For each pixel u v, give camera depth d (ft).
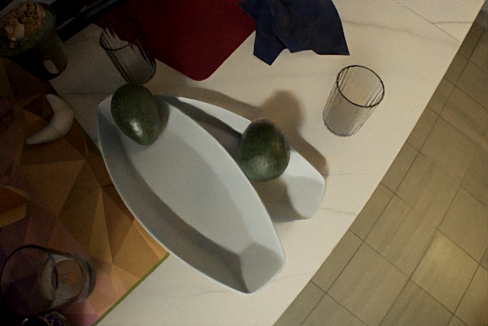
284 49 1.573
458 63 5.225
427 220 4.191
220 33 1.609
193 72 1.517
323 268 4.012
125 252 1.214
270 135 1.091
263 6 1.536
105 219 1.263
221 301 1.154
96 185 1.318
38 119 1.451
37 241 1.227
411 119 1.421
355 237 4.145
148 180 1.220
